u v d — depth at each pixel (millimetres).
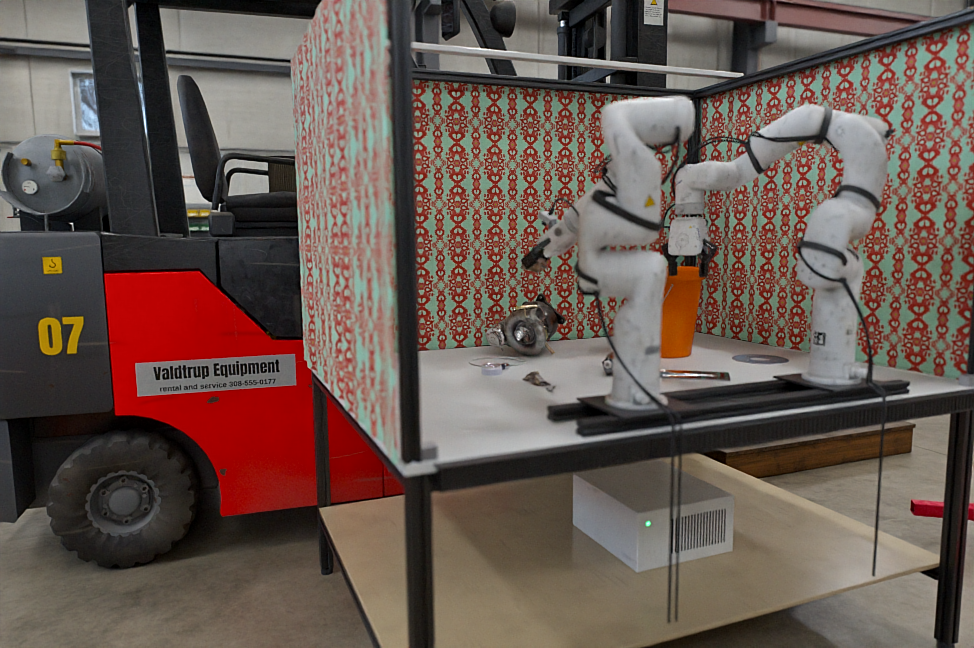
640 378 1392
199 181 2566
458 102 2319
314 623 1986
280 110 10137
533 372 1840
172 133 3174
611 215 1341
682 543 1824
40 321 2147
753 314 2446
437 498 2302
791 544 1930
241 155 2545
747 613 1583
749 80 2352
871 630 1916
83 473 2239
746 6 11828
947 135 1788
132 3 2960
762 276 2399
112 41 2148
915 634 1894
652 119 1312
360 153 1306
